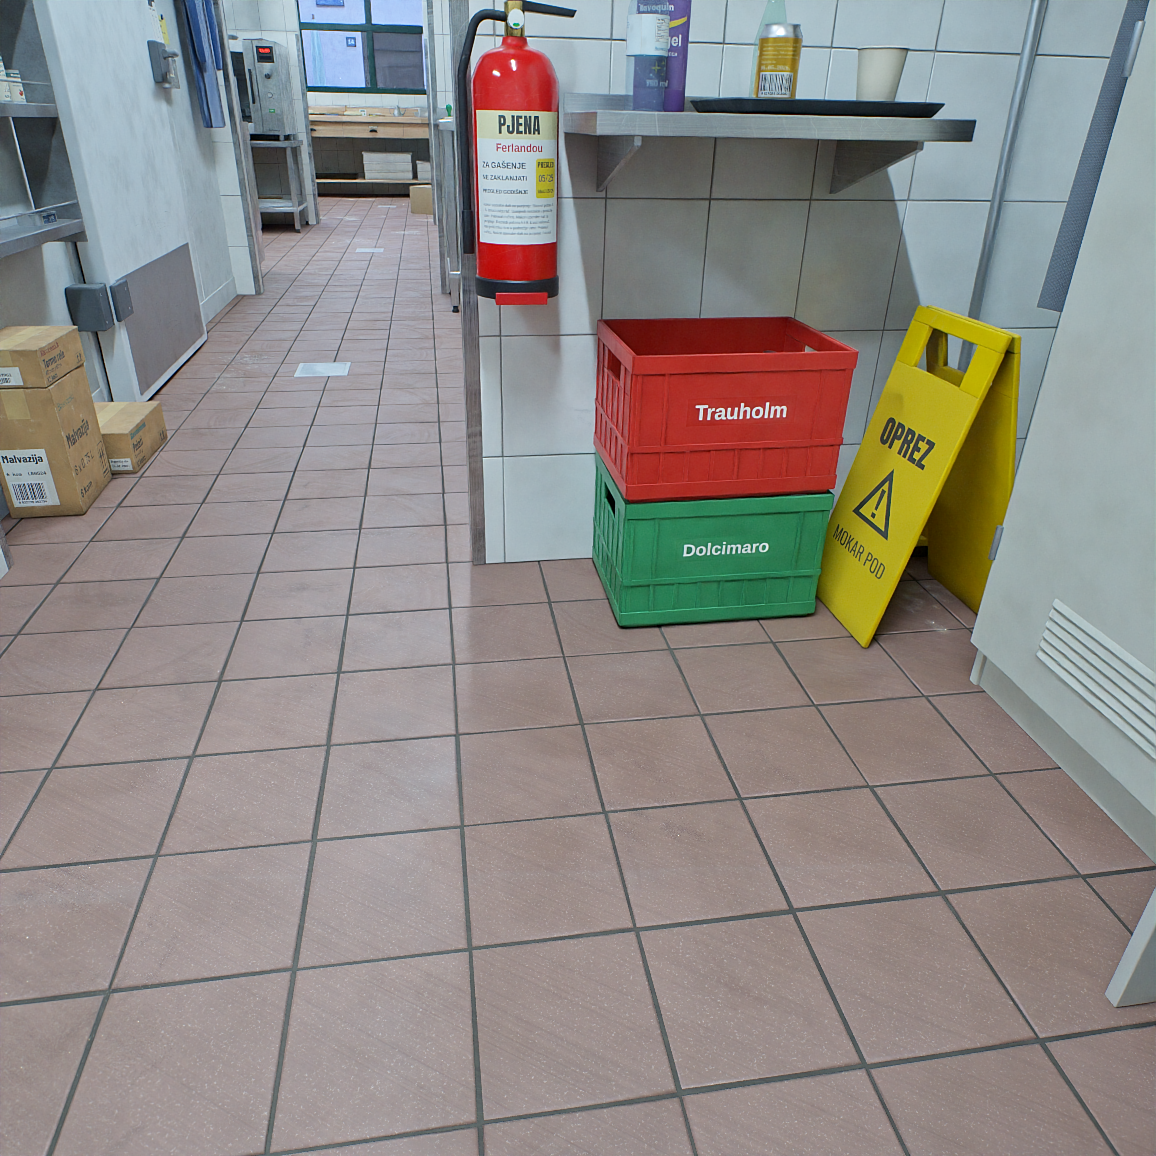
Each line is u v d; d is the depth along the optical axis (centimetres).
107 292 261.0
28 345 194.4
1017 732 141.9
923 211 170.4
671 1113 86.2
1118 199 113.0
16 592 176.8
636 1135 84.2
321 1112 85.6
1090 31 159.7
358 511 216.4
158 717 141.1
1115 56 113.7
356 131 1025.9
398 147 1100.0
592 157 156.6
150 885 110.3
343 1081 88.4
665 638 166.1
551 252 149.1
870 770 132.8
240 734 137.7
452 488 231.2
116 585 180.3
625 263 166.2
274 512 215.0
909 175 166.8
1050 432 127.9
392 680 151.7
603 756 134.5
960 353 180.3
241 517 211.9
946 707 147.8
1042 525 130.7
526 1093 87.7
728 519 160.1
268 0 707.5
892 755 136.1
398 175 1063.8
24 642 160.3
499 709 144.7
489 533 188.5
